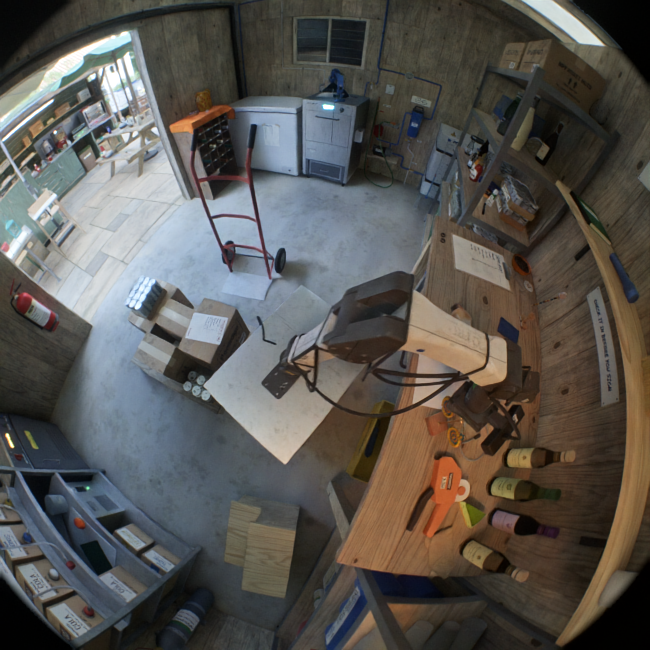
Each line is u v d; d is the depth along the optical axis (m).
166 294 1.297
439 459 0.535
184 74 1.205
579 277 0.565
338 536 1.007
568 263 0.639
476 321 0.757
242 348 0.684
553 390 0.587
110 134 2.240
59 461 0.772
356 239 2.045
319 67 1.596
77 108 2.011
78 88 1.663
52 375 1.181
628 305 0.274
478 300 0.797
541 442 0.544
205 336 1.128
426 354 0.290
